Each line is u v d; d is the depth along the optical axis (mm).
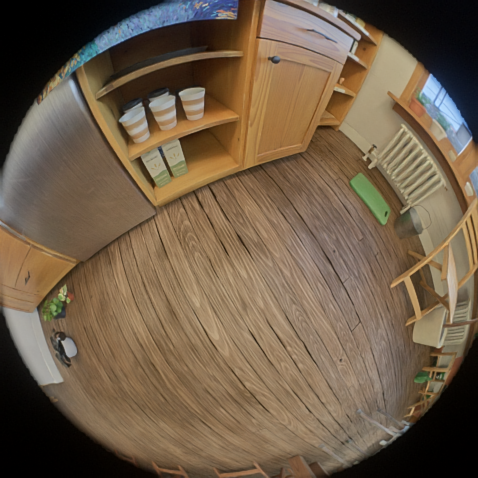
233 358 534
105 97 183
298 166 882
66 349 294
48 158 121
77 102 89
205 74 421
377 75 365
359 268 697
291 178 842
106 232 534
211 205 748
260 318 600
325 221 768
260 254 687
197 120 431
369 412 327
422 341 412
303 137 676
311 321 603
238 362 529
